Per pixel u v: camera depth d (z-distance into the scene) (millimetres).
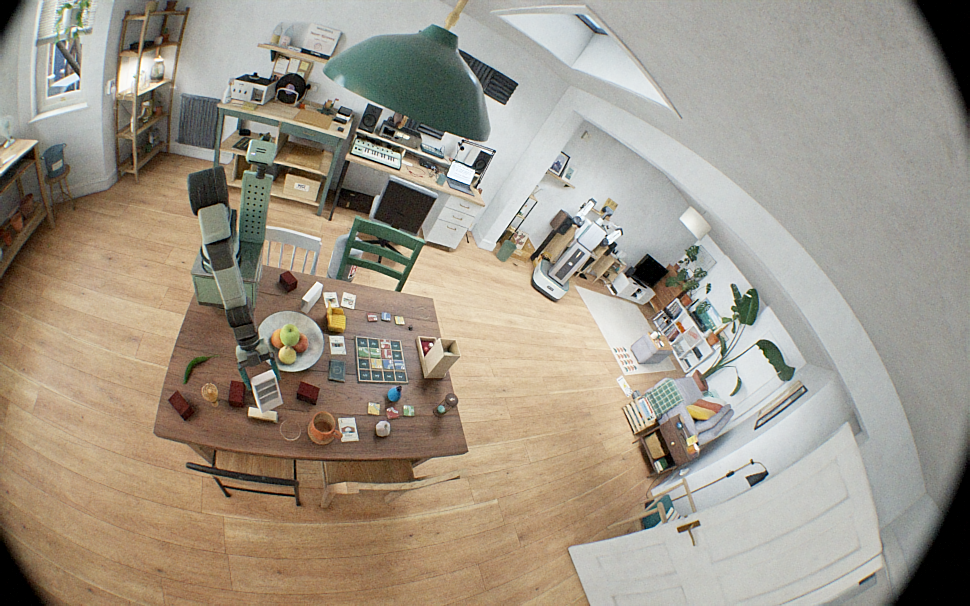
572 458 2253
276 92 2050
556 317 3753
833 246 599
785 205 865
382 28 2057
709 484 1761
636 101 1663
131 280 1198
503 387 2474
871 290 406
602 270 5219
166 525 606
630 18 680
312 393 913
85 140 842
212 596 505
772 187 878
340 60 386
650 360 4091
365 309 1365
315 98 2376
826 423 1056
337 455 854
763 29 257
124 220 1340
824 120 283
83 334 761
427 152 2894
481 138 514
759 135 662
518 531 1575
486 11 1692
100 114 859
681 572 894
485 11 1705
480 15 1912
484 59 2513
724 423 2596
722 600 596
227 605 517
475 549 1377
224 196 490
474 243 3976
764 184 944
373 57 377
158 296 1303
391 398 1087
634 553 1196
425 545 1283
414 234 2573
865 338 546
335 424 844
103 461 533
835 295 752
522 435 2201
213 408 702
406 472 1181
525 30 1734
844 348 661
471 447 1918
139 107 1355
